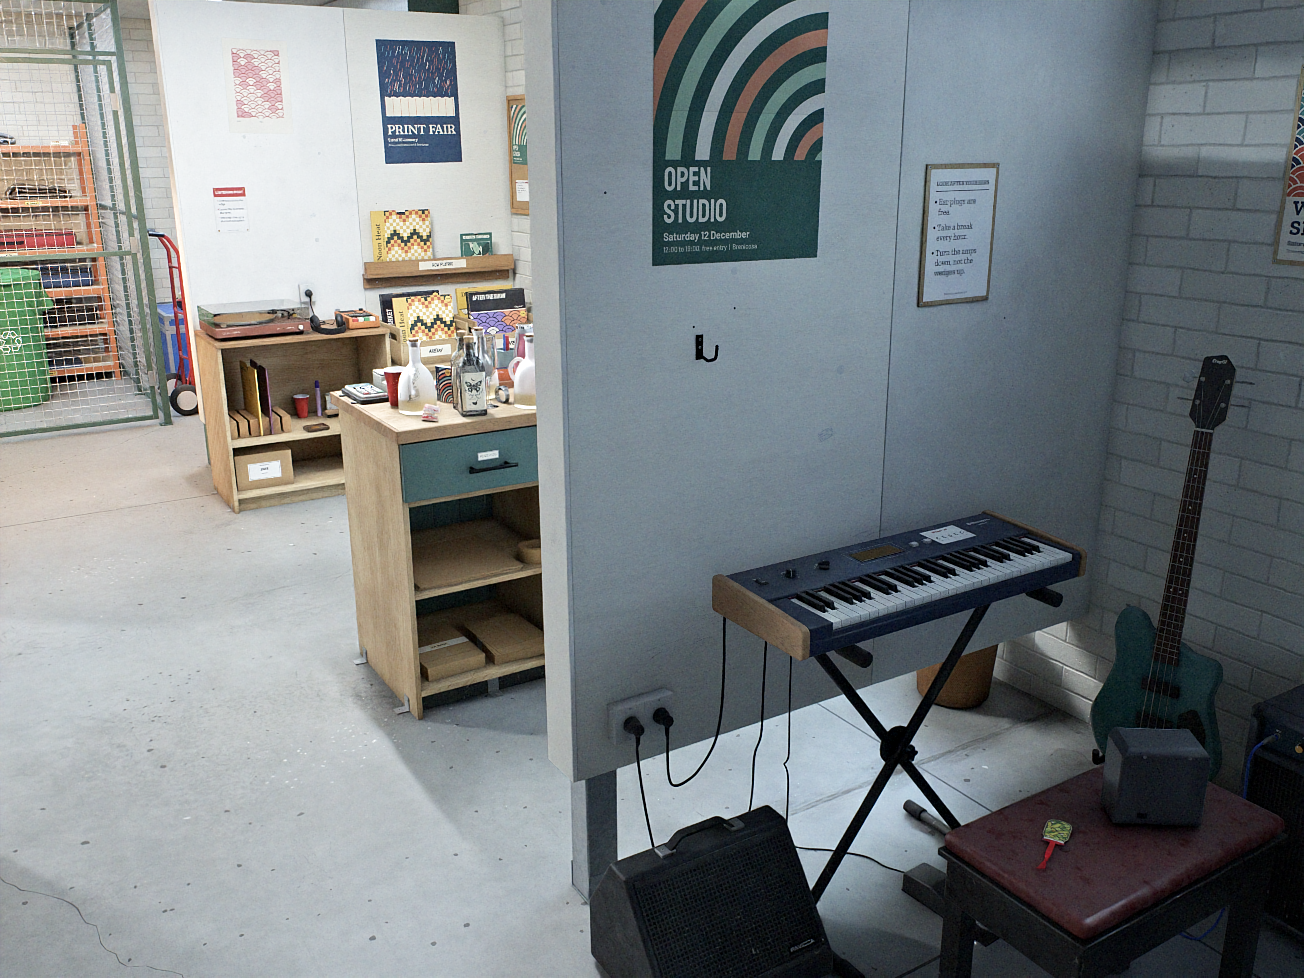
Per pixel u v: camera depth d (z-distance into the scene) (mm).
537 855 2747
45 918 2530
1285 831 2411
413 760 3172
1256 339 2744
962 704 3433
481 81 5906
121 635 3989
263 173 5447
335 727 3353
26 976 2354
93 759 3185
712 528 2470
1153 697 2830
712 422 2400
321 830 2850
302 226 5604
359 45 5539
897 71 2435
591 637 2368
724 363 2379
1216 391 2698
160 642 3931
